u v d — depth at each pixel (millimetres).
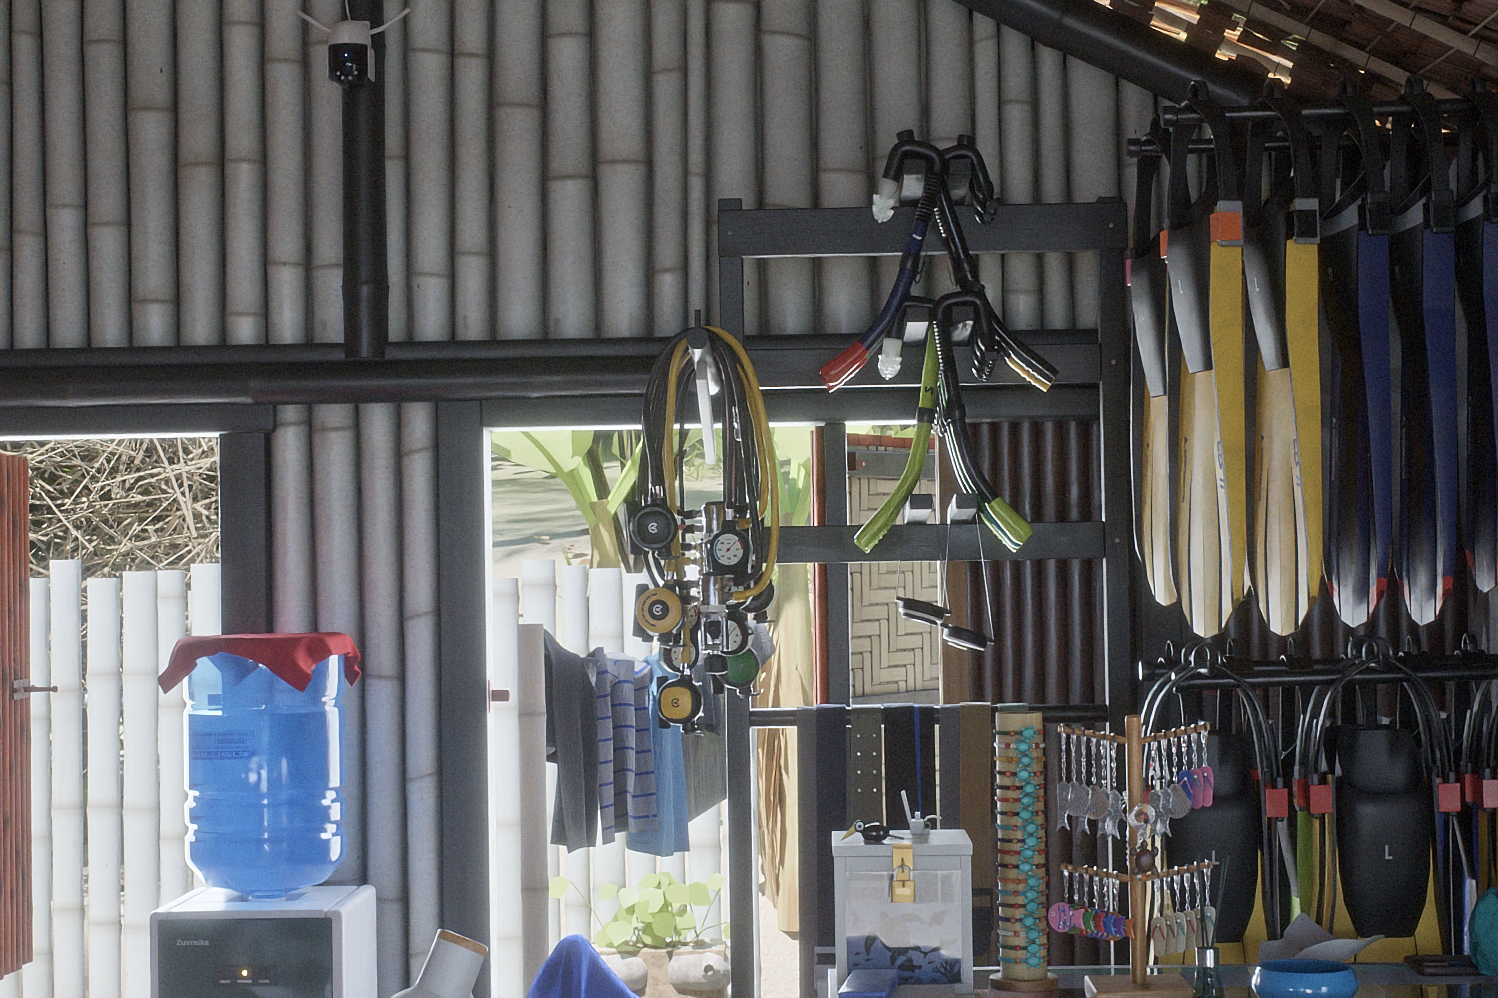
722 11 4513
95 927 6687
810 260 4514
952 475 4569
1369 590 3174
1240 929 3159
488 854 4475
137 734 6697
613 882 6650
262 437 4505
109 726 6702
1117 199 4178
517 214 4512
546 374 4449
